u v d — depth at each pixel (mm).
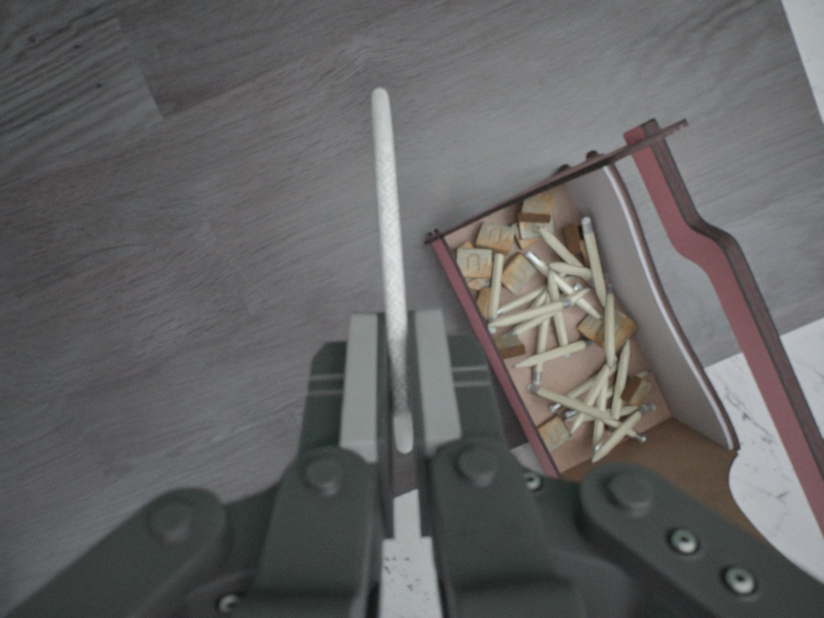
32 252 538
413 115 535
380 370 100
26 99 524
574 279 548
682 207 223
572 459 565
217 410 557
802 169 550
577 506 78
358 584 67
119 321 546
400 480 568
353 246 545
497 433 93
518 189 544
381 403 94
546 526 78
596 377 551
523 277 535
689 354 462
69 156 530
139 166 533
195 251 542
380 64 530
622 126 541
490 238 524
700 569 67
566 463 565
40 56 521
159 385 553
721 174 548
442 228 546
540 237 533
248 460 562
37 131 527
